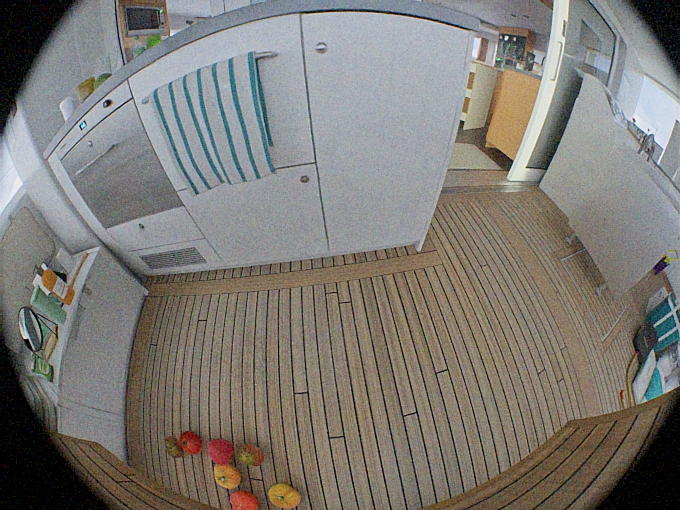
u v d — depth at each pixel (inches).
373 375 24.22
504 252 37.13
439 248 38.44
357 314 30.36
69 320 9.58
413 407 20.87
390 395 22.24
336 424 19.75
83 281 14.39
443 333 27.59
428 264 36.08
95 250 18.63
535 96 41.46
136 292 27.23
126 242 23.43
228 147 16.24
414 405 21.04
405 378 23.68
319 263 36.74
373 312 30.51
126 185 16.92
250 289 33.07
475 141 77.38
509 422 16.65
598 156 28.79
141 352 22.28
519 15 50.61
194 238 26.52
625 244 18.75
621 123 20.52
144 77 9.68
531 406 17.22
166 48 8.57
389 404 21.42
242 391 21.81
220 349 25.64
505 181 55.58
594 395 13.20
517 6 41.63
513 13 52.03
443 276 34.27
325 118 18.38
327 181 24.01
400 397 21.96
